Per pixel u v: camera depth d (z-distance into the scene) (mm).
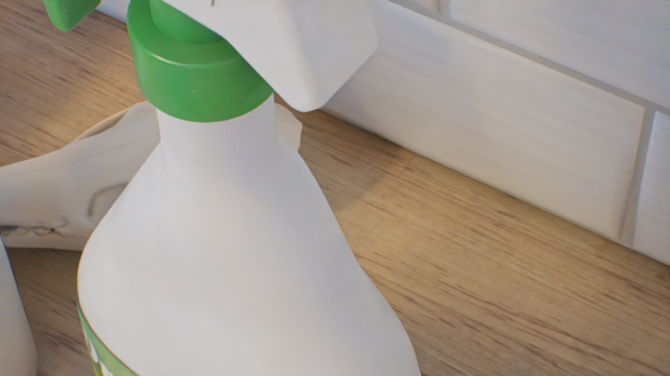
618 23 503
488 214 597
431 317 571
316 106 328
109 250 429
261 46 323
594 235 590
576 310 571
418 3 549
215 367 418
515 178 589
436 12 549
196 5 328
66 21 381
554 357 559
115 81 642
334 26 324
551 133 560
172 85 348
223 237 385
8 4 669
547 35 524
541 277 579
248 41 325
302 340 403
